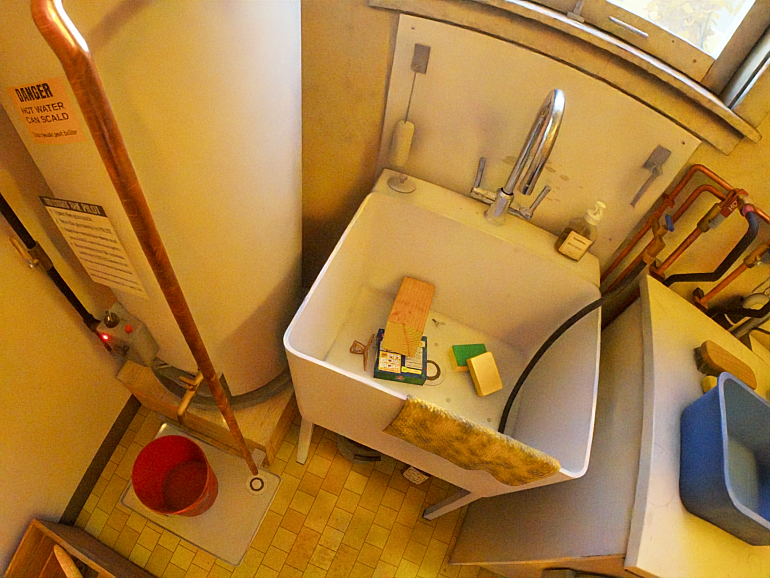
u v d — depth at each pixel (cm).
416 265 90.9
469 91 55.1
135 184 28.0
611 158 50.6
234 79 38.1
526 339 92.7
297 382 75.0
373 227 86.2
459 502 103.2
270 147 52.0
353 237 78.2
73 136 39.1
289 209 68.9
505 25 39.8
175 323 82.9
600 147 50.2
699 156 38.5
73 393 114.2
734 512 35.8
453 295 93.4
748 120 26.5
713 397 41.4
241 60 36.2
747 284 49.4
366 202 76.4
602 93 41.1
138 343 88.6
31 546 102.3
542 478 58.5
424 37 48.8
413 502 139.1
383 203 79.3
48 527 100.7
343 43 56.8
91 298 104.0
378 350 94.3
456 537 133.9
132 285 71.5
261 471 144.5
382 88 63.5
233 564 133.3
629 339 67.6
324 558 133.7
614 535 53.5
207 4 27.5
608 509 58.1
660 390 51.9
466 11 40.7
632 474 54.6
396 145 70.0
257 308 85.7
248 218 61.5
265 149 51.5
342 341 99.7
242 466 145.4
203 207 54.8
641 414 57.1
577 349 70.7
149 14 26.2
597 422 72.4
